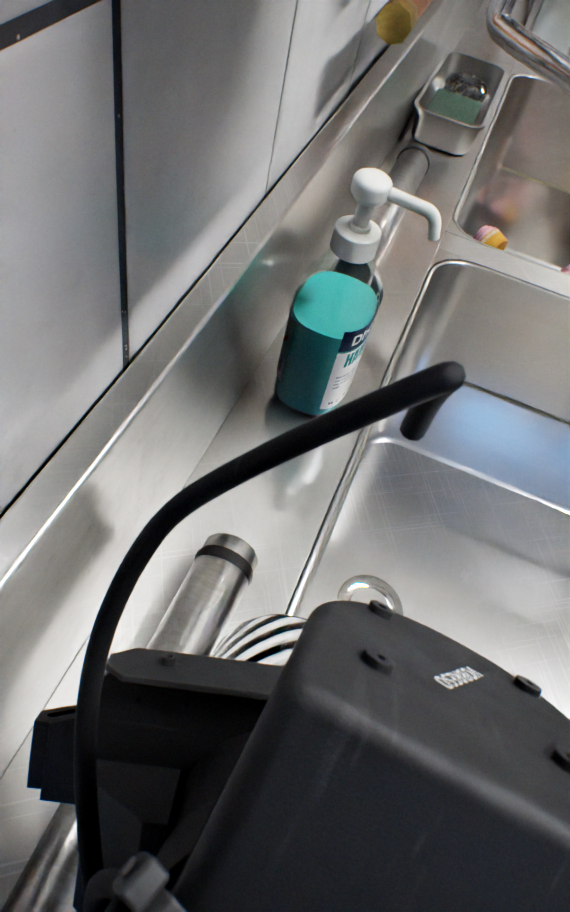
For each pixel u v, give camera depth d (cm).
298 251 53.8
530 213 125.1
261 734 9.3
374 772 8.9
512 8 56.3
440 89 90.4
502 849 8.7
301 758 9.1
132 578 14.4
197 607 38.1
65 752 21.7
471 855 8.7
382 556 82.2
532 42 53.8
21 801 34.0
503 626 79.2
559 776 10.1
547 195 121.8
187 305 37.3
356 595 78.2
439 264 71.0
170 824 19.2
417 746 9.0
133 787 19.3
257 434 51.8
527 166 119.6
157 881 8.7
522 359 78.1
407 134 88.3
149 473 38.0
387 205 69.2
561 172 118.2
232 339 44.1
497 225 128.9
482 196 125.9
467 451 91.4
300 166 48.8
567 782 10.0
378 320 63.3
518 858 8.6
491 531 87.7
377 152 74.2
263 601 43.1
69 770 21.8
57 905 28.7
